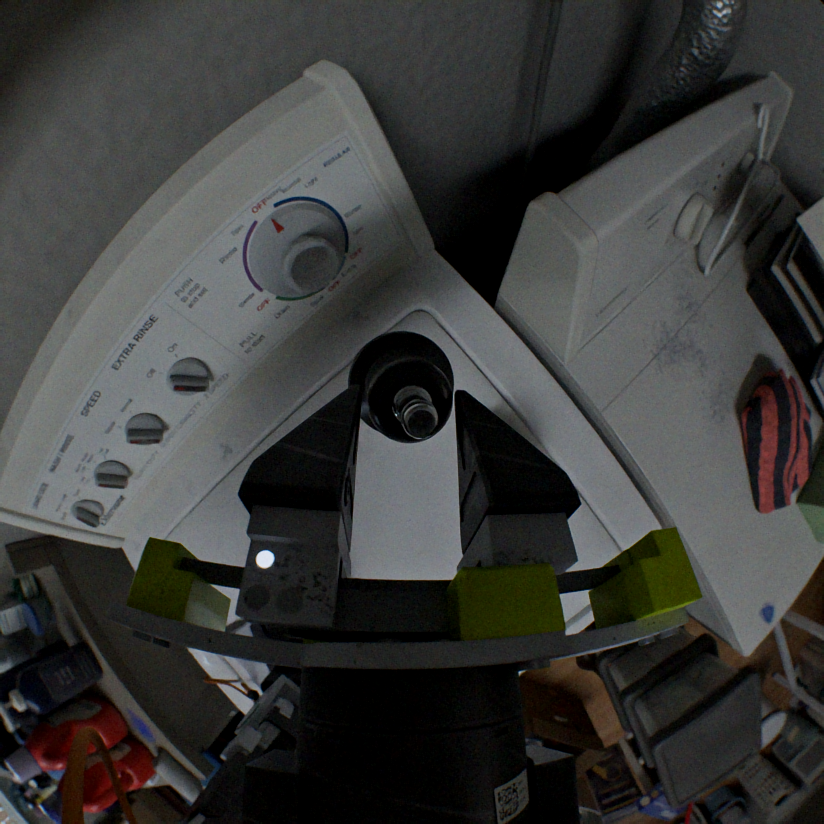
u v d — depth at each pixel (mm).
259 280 303
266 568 70
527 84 417
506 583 64
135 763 355
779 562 309
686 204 260
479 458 94
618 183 210
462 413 116
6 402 252
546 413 371
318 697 52
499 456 95
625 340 360
